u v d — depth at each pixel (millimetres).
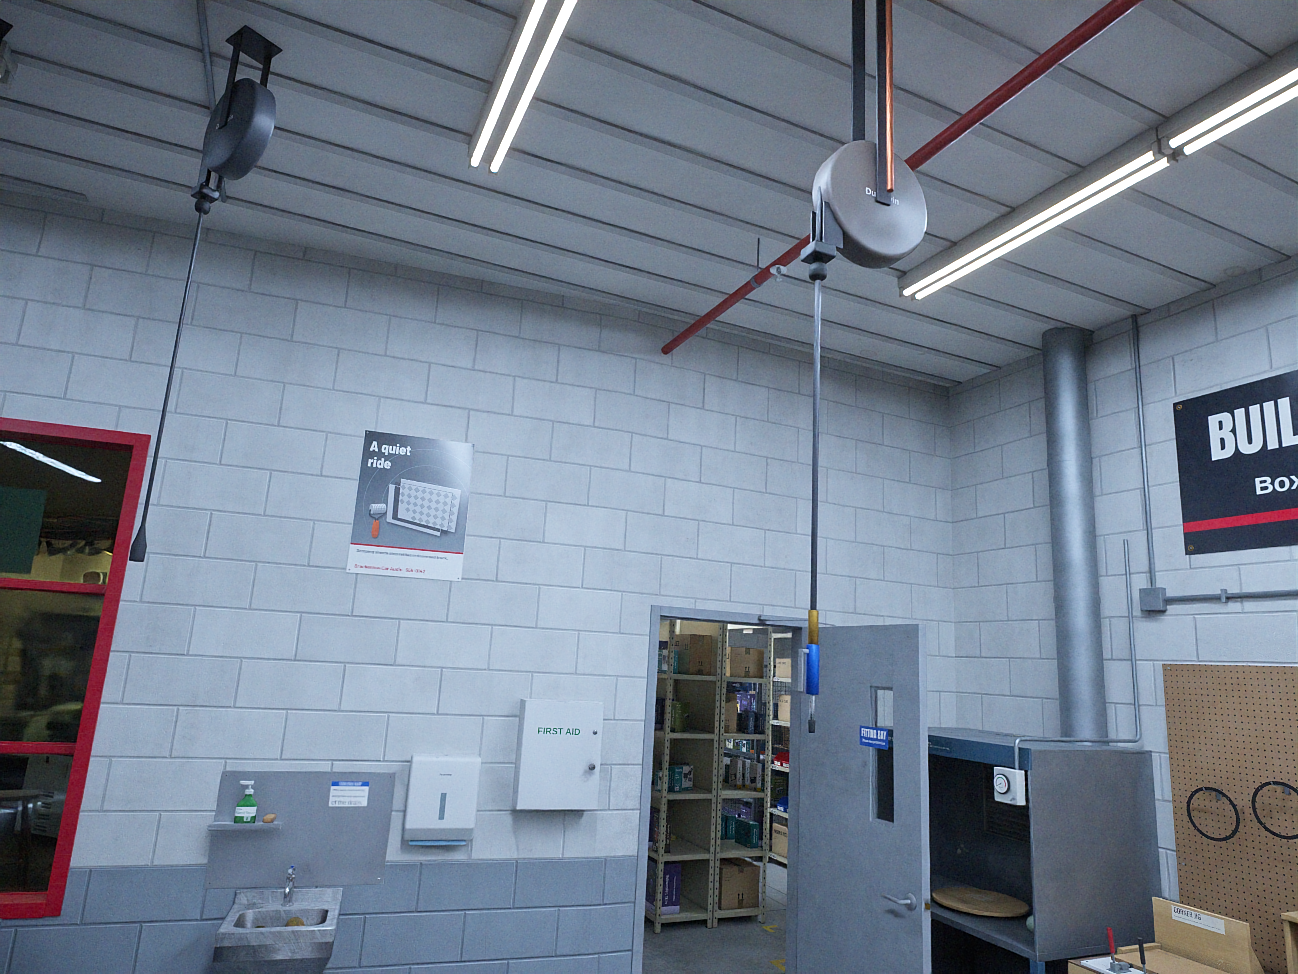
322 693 3455
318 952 2972
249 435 3549
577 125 2816
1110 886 3394
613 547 3972
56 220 3465
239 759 3316
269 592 3462
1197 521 3597
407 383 3804
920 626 3551
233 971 2923
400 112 2796
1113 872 3415
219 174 2452
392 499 3683
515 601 3778
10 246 3393
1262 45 2311
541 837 3625
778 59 2462
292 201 3396
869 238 1869
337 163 3112
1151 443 3848
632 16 2329
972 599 4718
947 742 3728
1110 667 3884
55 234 3454
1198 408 3661
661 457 4169
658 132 2830
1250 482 3419
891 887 3484
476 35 2432
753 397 4476
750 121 2747
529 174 3116
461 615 3691
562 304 4120
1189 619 3576
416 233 3601
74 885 3072
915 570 4763
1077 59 2399
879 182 1893
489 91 2652
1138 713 3696
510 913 3529
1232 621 3414
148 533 3361
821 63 2453
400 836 3449
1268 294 3459
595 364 4117
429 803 3387
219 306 3607
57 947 3023
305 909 3205
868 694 3784
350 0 2326
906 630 3612
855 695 3867
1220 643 3445
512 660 3725
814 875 3964
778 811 8097
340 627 3524
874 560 4646
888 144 1894
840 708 3955
